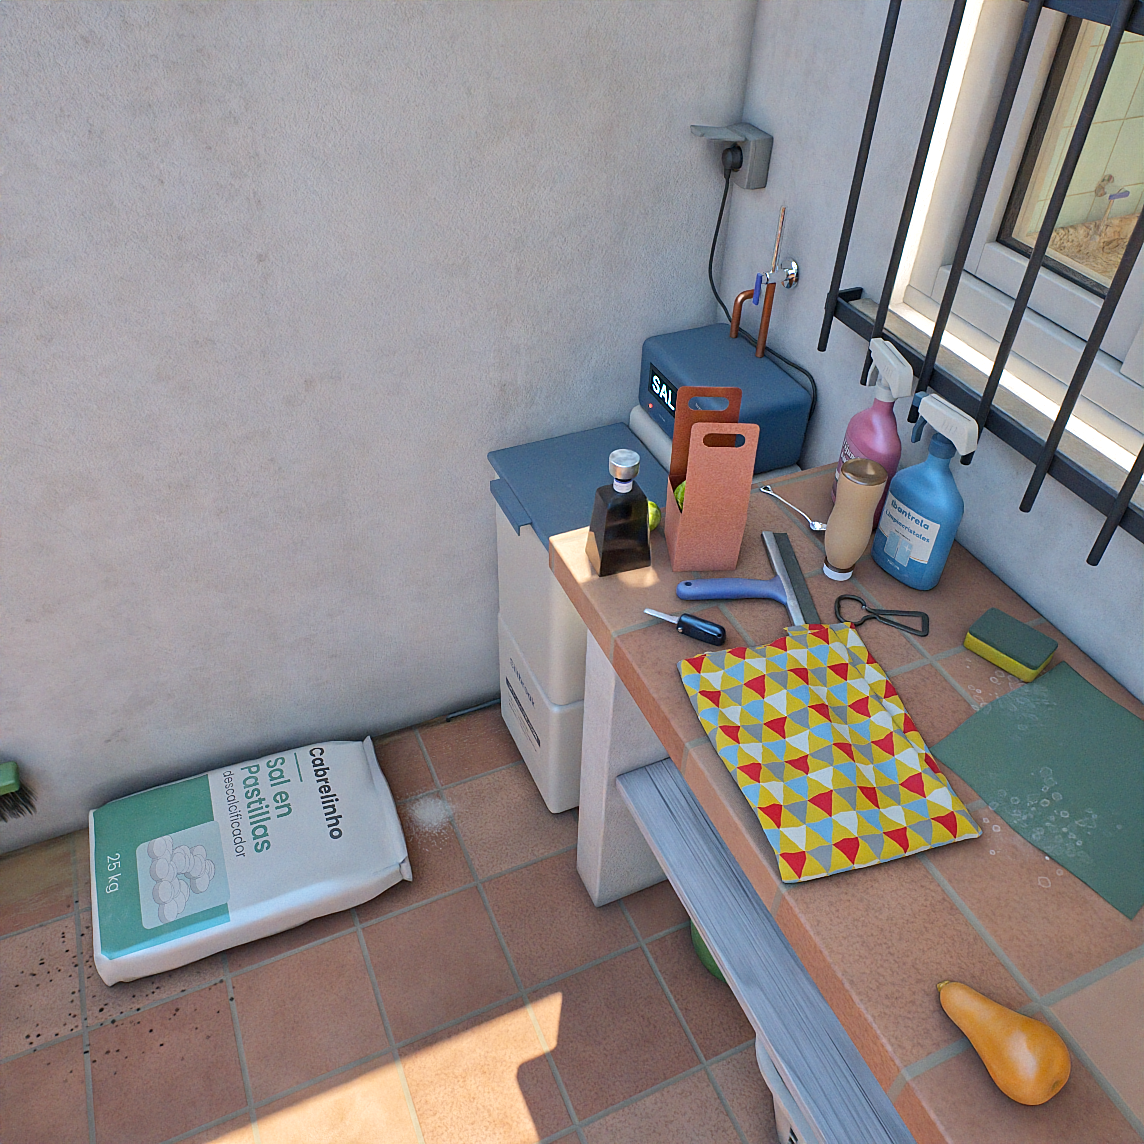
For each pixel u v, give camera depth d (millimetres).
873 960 946
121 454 1586
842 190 1485
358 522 1868
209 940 1795
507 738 2276
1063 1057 824
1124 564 1187
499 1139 1634
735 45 1588
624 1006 1808
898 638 1282
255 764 2064
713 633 1252
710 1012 1804
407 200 1523
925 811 1055
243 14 1281
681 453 1352
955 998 890
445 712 2320
